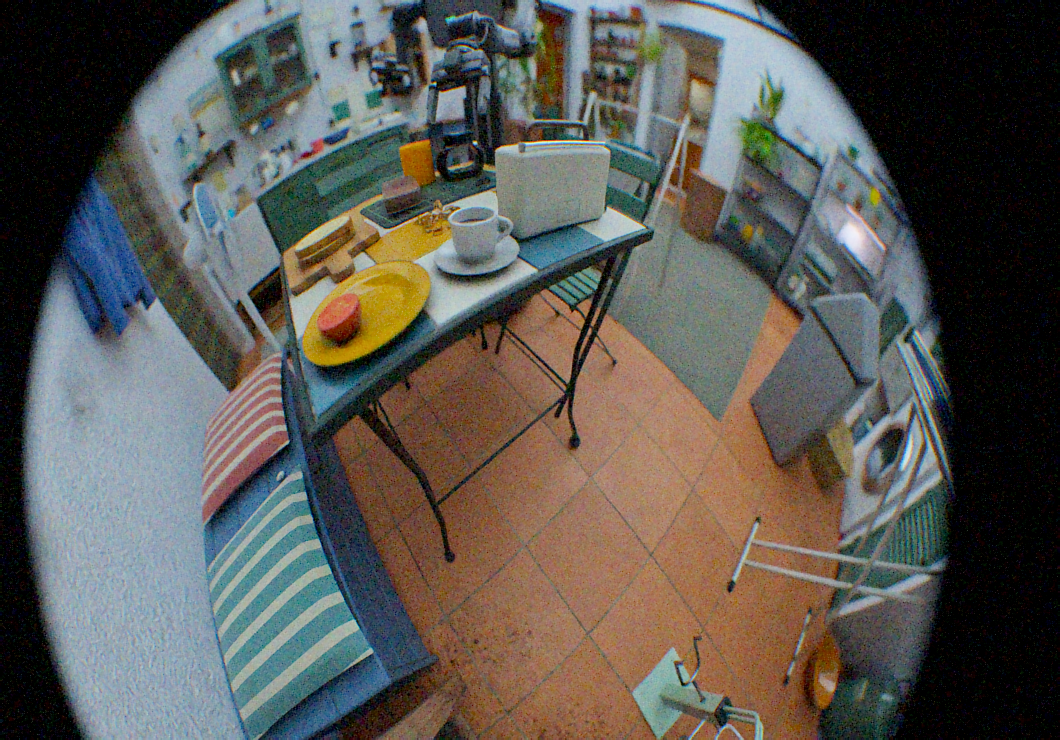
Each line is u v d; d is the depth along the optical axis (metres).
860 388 0.379
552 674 0.722
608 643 0.741
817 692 0.402
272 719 0.296
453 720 0.494
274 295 1.817
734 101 0.819
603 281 0.512
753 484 0.886
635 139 2.066
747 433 0.990
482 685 0.724
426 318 0.294
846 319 0.360
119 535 0.215
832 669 0.388
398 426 1.127
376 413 1.057
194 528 0.506
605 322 1.315
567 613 0.795
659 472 0.958
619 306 1.258
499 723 0.671
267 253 1.306
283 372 0.698
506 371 1.204
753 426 1.003
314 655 0.335
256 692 0.295
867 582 0.343
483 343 1.243
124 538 0.229
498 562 0.880
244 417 0.548
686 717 0.588
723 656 0.644
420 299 0.285
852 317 0.327
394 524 0.955
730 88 0.745
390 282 0.326
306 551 0.410
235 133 0.727
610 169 0.968
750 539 0.777
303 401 0.260
